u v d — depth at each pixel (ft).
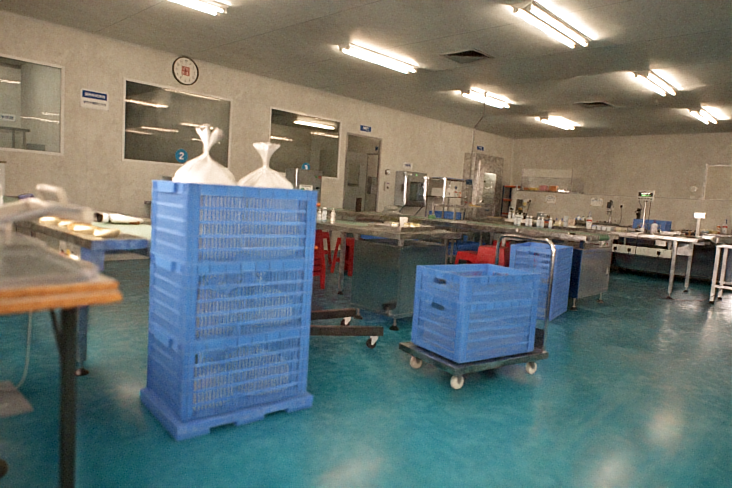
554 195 33.303
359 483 6.178
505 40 17.897
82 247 7.765
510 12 15.246
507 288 9.785
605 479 6.638
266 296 7.598
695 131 34.748
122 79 21.298
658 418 8.719
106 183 21.304
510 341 10.148
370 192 48.397
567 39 16.878
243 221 7.225
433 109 32.692
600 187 39.831
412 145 35.062
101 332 11.513
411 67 22.117
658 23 15.379
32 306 3.687
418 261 13.565
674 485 6.604
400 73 23.681
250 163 26.110
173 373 7.166
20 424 7.091
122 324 12.248
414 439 7.388
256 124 26.107
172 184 6.973
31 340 10.660
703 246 25.805
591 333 14.342
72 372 4.377
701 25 15.324
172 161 31.071
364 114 31.479
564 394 9.546
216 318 7.131
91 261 7.878
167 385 7.355
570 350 12.503
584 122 33.959
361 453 6.893
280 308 7.777
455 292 9.400
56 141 23.774
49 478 5.880
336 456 6.773
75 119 20.223
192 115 29.269
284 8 16.139
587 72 21.422
